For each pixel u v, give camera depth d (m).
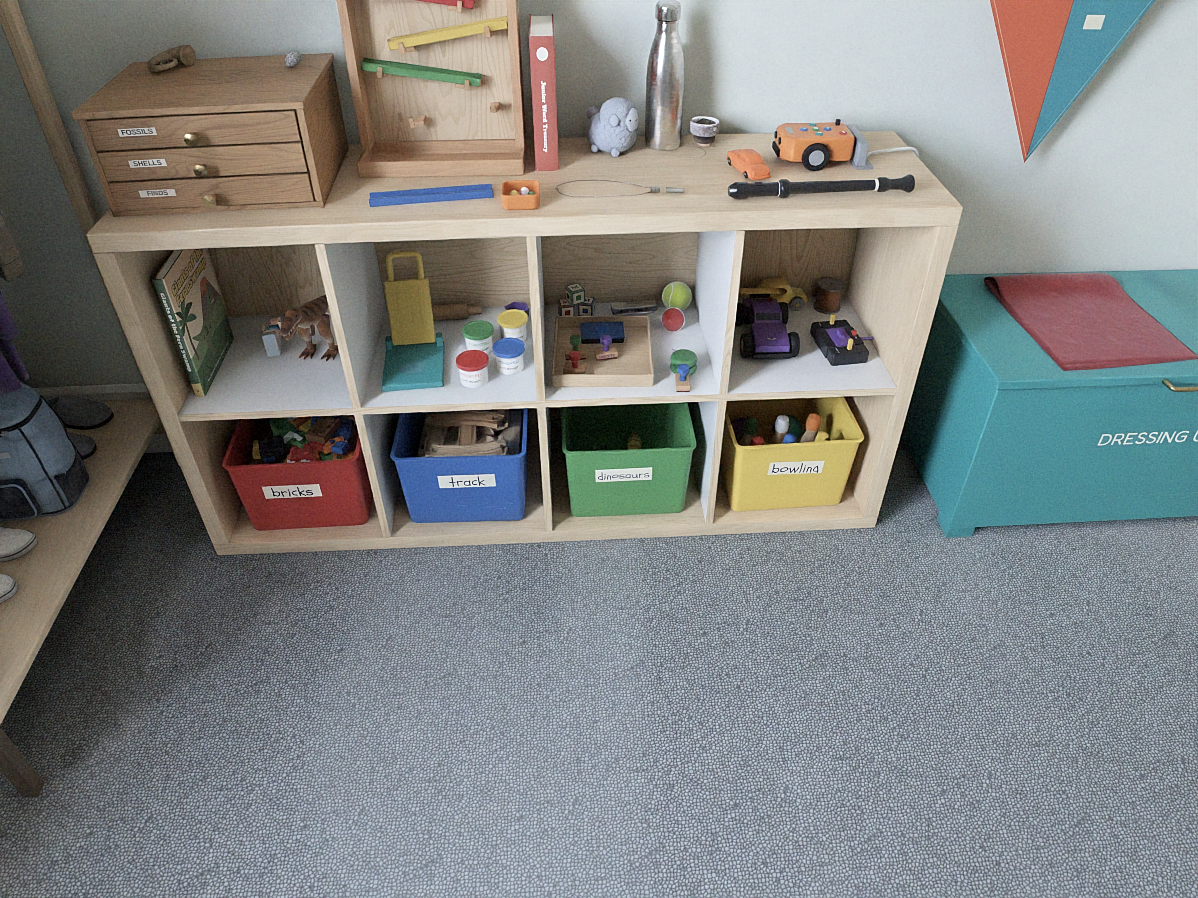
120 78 1.451
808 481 1.873
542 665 1.650
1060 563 1.840
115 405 1.981
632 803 1.433
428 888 1.326
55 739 1.523
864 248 1.827
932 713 1.560
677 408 1.992
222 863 1.354
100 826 1.399
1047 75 1.632
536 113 1.495
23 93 1.598
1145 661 1.640
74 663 1.652
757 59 1.639
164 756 1.500
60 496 1.678
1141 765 1.471
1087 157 1.798
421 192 1.473
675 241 1.849
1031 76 1.632
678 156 1.613
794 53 1.635
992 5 1.545
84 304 1.894
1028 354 1.673
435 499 1.848
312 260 1.831
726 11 1.581
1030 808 1.415
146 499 2.014
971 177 1.815
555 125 1.511
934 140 1.759
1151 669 1.625
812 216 1.436
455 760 1.496
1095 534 1.906
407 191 1.468
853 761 1.488
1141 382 1.622
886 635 1.698
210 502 1.774
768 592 1.786
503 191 1.440
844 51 1.637
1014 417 1.674
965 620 1.724
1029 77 1.633
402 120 1.577
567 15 1.571
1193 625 1.705
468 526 1.892
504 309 1.917
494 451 1.860
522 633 1.709
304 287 1.871
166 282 1.520
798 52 1.634
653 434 2.131
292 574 1.832
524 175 1.548
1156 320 1.766
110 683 1.617
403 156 1.609
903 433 2.099
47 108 1.544
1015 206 1.863
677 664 1.650
